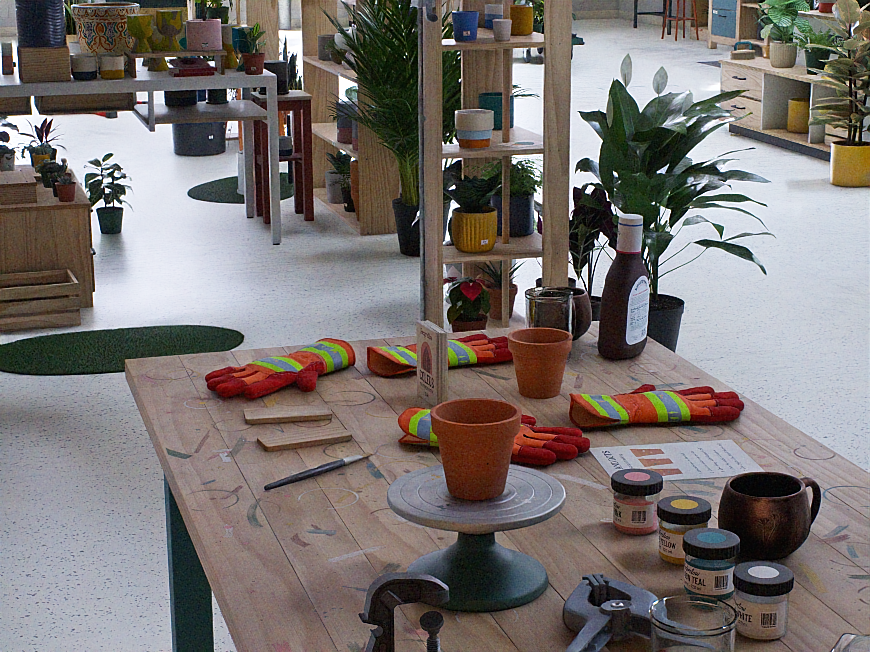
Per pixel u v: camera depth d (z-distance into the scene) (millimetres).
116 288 6674
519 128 5951
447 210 7204
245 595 1888
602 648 1750
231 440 2420
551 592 1890
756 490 2038
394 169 7629
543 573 1903
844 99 8786
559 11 5399
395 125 6953
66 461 4654
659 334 5368
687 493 2196
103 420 5012
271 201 7408
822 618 1818
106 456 4693
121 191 7669
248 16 10028
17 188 6253
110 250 7380
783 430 2447
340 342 2790
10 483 4484
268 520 2112
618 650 1745
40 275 6246
